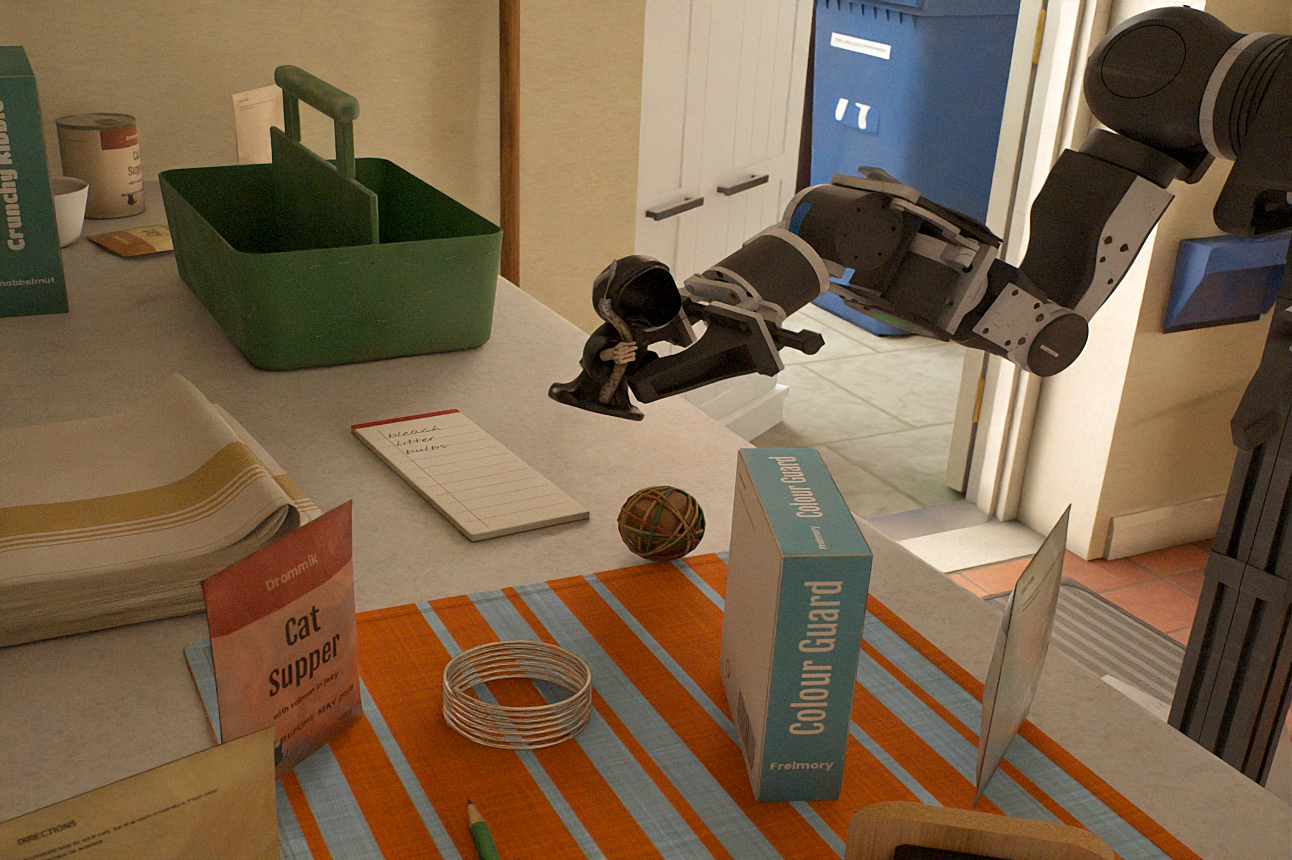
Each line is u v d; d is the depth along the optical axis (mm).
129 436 908
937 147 3580
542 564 848
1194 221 2430
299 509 833
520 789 647
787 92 2884
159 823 466
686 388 870
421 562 845
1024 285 1024
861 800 648
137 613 763
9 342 1164
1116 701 734
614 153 1916
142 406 951
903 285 986
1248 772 1163
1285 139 948
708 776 660
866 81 3625
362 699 708
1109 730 710
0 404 1044
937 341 3825
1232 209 988
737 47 2668
